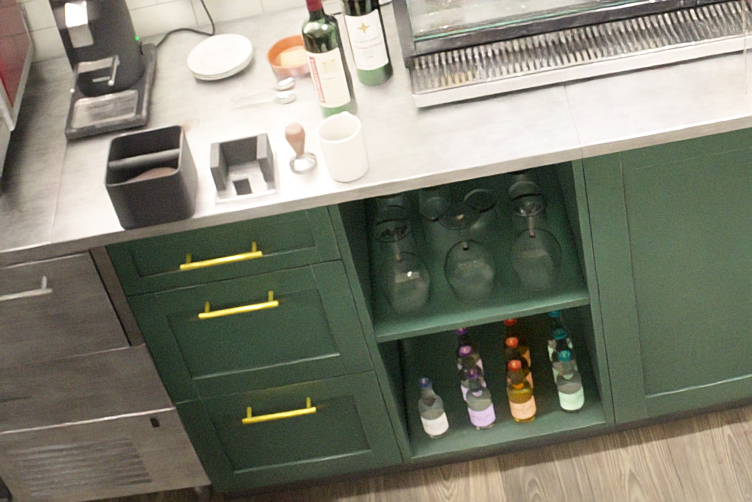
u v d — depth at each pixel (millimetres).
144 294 2561
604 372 2941
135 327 2655
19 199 2507
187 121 2665
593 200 2646
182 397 2744
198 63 2778
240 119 2657
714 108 2581
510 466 3103
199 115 2677
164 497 3061
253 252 2512
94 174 2553
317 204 2479
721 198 2720
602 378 2951
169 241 2497
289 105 2681
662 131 2541
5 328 2584
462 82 2672
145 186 2363
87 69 2651
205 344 2679
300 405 2834
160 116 2684
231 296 2607
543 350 3221
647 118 2572
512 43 2713
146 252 2511
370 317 2740
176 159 2422
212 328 2657
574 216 2801
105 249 2525
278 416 2775
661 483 3039
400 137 2578
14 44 2658
